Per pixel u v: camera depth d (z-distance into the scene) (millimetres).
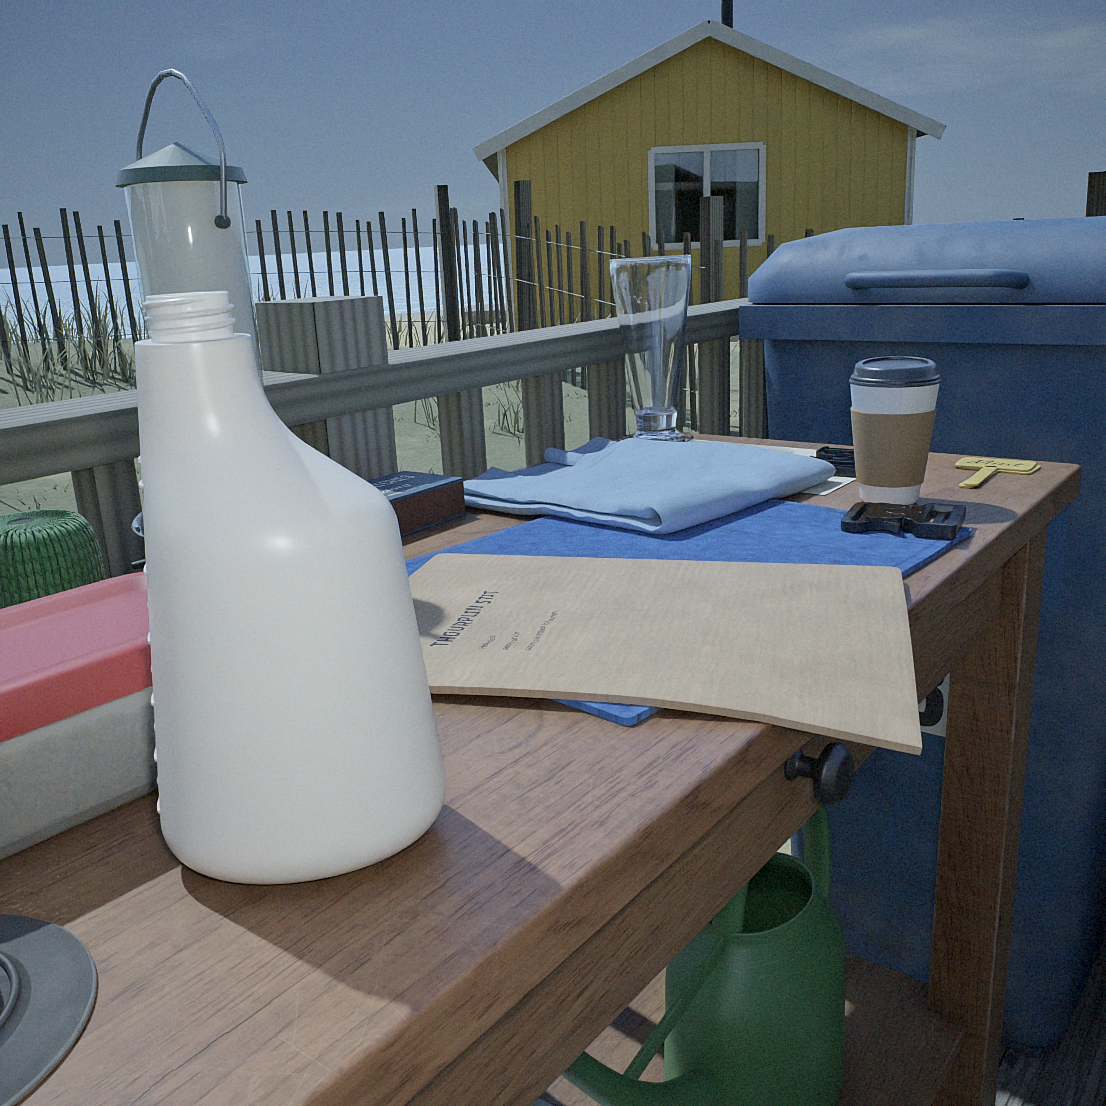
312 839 348
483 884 360
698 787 421
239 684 333
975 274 1088
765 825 575
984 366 1168
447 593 634
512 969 336
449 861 374
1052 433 1146
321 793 346
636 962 480
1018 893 1332
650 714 480
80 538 588
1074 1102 1323
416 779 368
